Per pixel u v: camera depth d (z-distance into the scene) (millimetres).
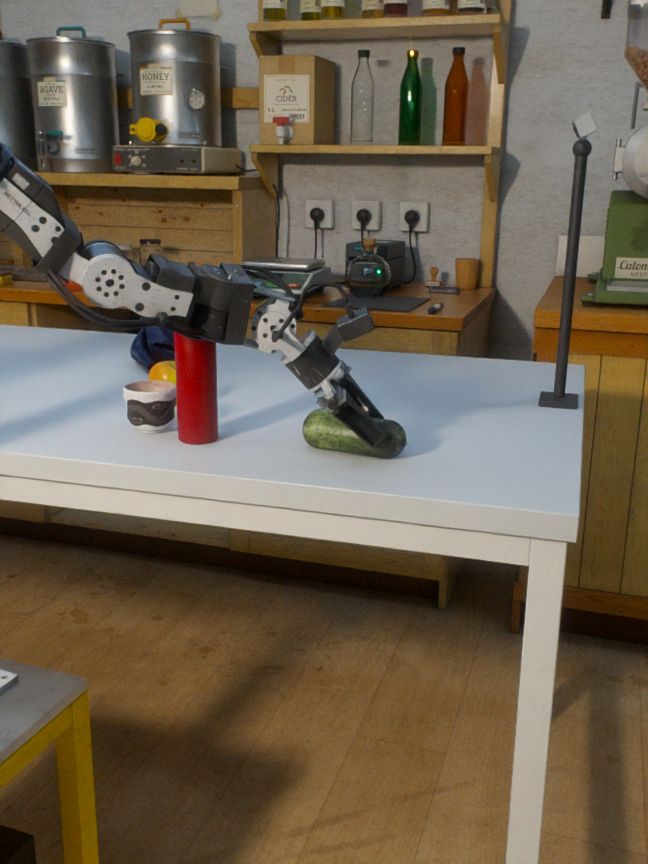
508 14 2468
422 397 1475
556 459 1170
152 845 1573
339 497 1054
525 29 2511
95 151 2724
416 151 2458
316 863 1537
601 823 1642
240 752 1820
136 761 1789
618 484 2101
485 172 2596
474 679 2089
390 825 1626
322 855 1555
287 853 1558
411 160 2698
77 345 1852
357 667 2131
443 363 1733
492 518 1009
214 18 2754
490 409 1407
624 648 2236
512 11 2509
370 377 1610
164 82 2553
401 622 2344
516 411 1398
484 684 2070
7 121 2781
